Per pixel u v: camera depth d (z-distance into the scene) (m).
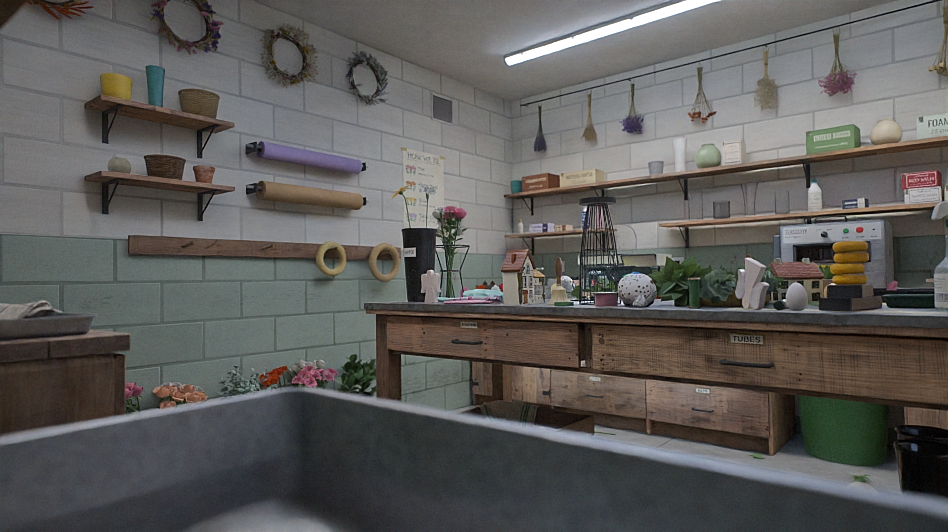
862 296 1.352
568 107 4.743
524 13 3.433
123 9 2.738
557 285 1.953
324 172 3.571
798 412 3.646
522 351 1.905
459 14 3.433
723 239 3.963
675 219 4.175
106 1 2.685
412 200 4.135
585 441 0.453
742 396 3.294
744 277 1.551
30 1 2.471
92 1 2.642
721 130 3.982
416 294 2.351
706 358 1.533
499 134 4.969
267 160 3.276
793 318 1.387
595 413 3.936
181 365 2.887
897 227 3.366
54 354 0.967
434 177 4.319
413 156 4.156
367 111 3.848
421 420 0.562
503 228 4.976
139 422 0.566
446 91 4.459
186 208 2.926
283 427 0.680
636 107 4.371
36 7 2.485
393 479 0.580
